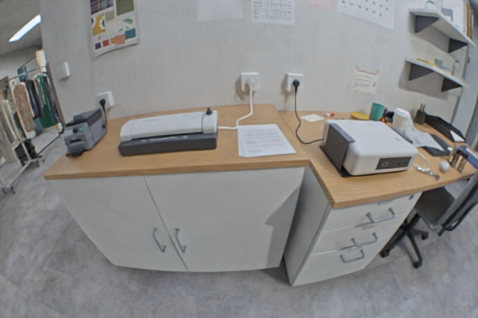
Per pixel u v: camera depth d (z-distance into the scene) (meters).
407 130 0.723
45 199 1.450
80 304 0.715
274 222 0.708
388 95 0.936
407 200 0.517
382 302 0.716
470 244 0.742
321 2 0.655
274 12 0.699
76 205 0.619
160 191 0.588
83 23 0.603
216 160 0.542
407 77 0.852
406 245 0.977
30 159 1.954
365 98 0.955
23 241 0.957
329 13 0.687
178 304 0.837
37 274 0.768
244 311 0.814
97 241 0.774
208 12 0.689
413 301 0.643
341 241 0.608
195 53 0.802
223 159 0.545
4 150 1.429
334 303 0.789
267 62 0.846
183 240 0.752
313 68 0.864
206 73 0.864
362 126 0.582
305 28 0.743
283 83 0.911
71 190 0.571
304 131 0.775
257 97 0.951
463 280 0.554
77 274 0.878
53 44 0.614
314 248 0.612
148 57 0.786
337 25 0.721
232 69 0.861
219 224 0.696
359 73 0.867
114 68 0.788
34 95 1.820
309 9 0.683
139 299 0.833
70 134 0.585
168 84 0.879
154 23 0.690
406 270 0.827
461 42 0.504
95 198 0.598
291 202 0.649
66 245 1.048
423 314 0.544
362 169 0.479
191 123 0.584
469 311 0.341
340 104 0.980
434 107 0.961
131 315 0.744
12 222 1.092
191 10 0.676
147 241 0.757
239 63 0.845
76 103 0.858
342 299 0.798
